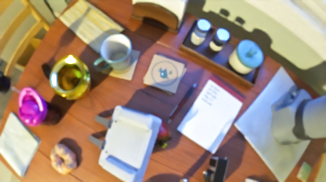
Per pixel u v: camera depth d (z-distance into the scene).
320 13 0.411
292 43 0.557
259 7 0.489
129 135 0.427
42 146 0.470
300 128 0.398
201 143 0.502
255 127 0.521
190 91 0.530
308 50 0.529
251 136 0.514
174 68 0.544
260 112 0.533
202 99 0.531
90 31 0.557
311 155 0.518
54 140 0.479
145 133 0.407
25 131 0.469
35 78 0.517
